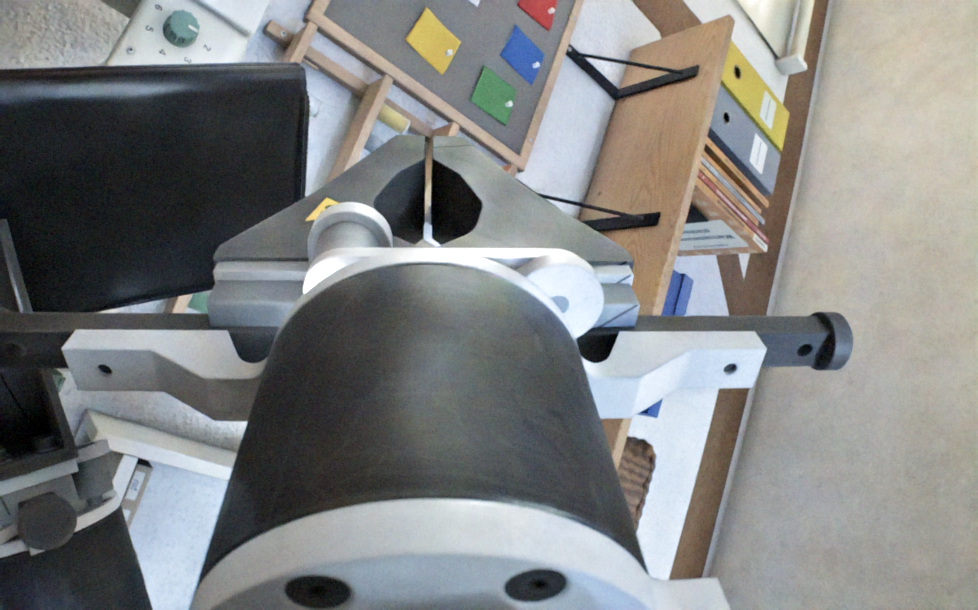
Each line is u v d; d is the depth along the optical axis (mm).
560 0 1161
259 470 69
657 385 119
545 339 90
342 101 910
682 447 1442
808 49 1816
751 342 124
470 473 62
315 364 80
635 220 1085
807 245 1685
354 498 59
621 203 1136
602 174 1209
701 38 1148
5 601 185
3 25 650
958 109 1499
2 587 185
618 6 1280
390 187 161
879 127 1649
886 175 1584
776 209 1692
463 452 64
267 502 63
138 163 211
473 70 1040
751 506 1520
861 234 1577
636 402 116
